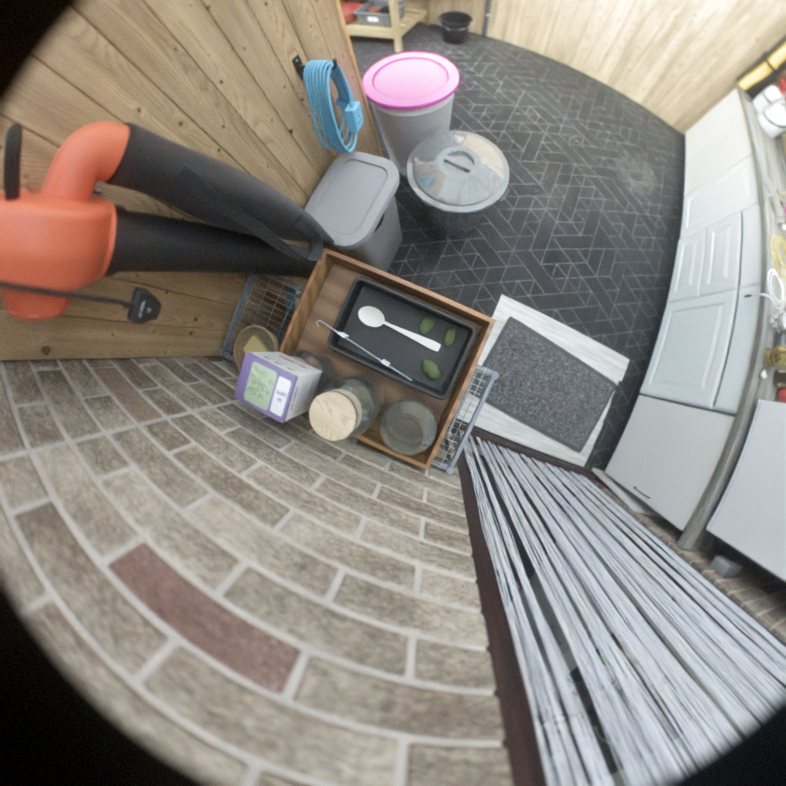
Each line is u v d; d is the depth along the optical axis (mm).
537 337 1650
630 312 1664
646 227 1675
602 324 1663
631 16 923
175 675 68
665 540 830
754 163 818
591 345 1656
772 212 764
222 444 471
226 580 217
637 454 1341
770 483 522
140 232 294
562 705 734
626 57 1315
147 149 230
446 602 346
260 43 390
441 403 857
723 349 990
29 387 162
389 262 1606
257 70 448
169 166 278
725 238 1101
